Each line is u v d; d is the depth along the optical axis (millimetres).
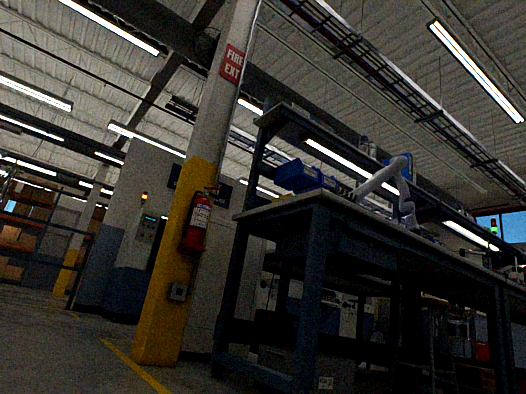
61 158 11986
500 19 4385
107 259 4618
